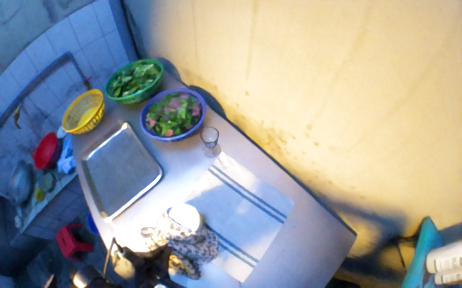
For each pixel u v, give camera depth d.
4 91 0.361
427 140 0.136
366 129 0.237
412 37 0.094
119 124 0.569
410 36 0.096
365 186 0.298
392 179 0.227
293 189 0.479
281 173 0.507
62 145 0.892
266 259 0.368
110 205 0.421
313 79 0.274
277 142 0.485
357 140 0.266
